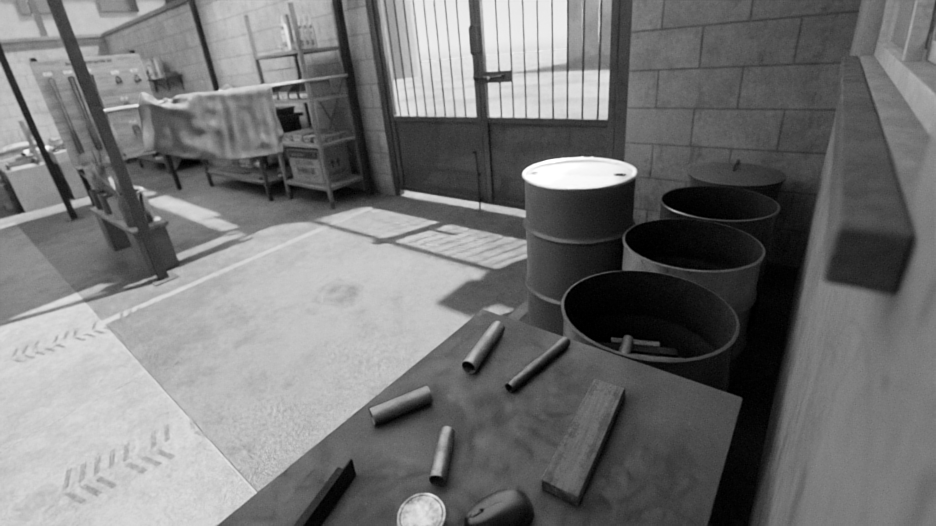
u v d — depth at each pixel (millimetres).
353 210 4018
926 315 189
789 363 1106
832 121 2043
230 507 1391
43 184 5373
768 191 1998
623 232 1769
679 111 2445
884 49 907
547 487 675
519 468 723
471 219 3508
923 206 233
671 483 670
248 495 1425
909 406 183
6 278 3387
